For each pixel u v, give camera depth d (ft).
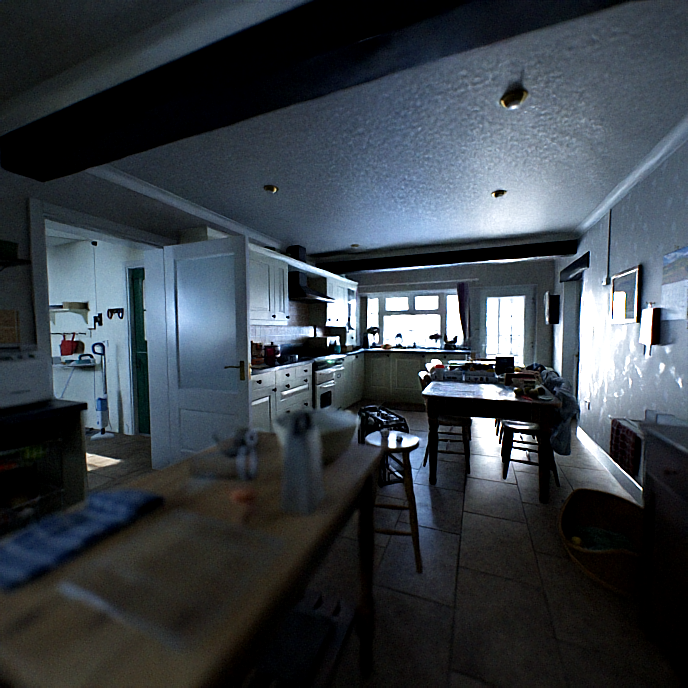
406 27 3.254
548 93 5.302
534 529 6.813
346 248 15.370
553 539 6.487
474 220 11.493
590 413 11.331
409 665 4.073
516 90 5.218
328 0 3.471
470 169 7.825
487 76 4.939
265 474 3.271
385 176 8.156
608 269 9.911
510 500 7.968
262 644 1.980
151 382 9.757
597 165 7.670
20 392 5.109
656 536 4.190
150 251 9.499
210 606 1.711
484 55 4.563
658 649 4.257
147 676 1.366
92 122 5.003
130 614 1.666
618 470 8.889
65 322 14.484
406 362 18.470
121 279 12.944
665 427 4.303
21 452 5.271
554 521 7.091
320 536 2.378
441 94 5.310
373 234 13.131
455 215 10.991
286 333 15.019
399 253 15.844
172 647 1.472
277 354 12.936
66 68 4.744
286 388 11.580
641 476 7.774
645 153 7.155
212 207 10.142
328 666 3.318
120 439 12.627
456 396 8.261
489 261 14.601
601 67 4.786
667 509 3.991
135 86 4.611
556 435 8.382
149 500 2.602
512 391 8.873
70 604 1.729
